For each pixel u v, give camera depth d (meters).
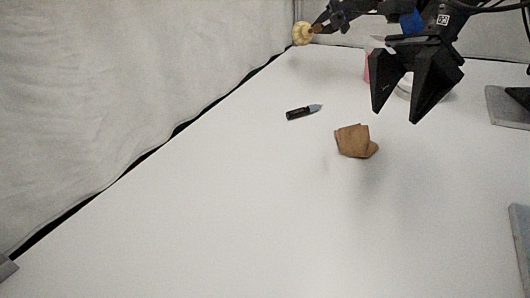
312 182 0.557
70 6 0.458
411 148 0.622
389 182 0.543
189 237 0.472
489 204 0.485
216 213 0.509
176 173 0.607
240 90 0.922
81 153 0.521
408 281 0.389
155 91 0.645
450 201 0.496
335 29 0.807
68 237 0.489
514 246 0.420
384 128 0.691
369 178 0.555
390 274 0.398
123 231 0.491
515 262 0.400
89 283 0.418
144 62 0.597
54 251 0.467
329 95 0.852
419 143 0.634
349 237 0.451
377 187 0.534
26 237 0.488
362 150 0.586
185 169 0.615
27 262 0.454
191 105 0.772
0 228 0.447
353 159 0.605
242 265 0.424
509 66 0.934
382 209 0.492
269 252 0.439
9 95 0.415
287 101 0.838
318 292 0.385
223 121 0.770
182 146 0.687
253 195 0.539
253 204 0.521
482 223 0.455
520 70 0.904
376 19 1.101
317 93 0.868
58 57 0.451
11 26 0.390
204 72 0.797
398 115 0.735
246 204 0.522
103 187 0.578
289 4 1.168
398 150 0.619
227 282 0.405
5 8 0.379
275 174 0.583
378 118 0.730
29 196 0.476
